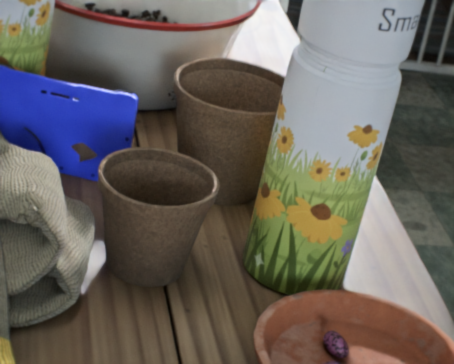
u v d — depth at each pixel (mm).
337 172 585
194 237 604
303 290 622
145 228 581
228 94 731
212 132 668
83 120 682
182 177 626
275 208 607
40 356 540
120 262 603
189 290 613
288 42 976
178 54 768
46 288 576
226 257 649
